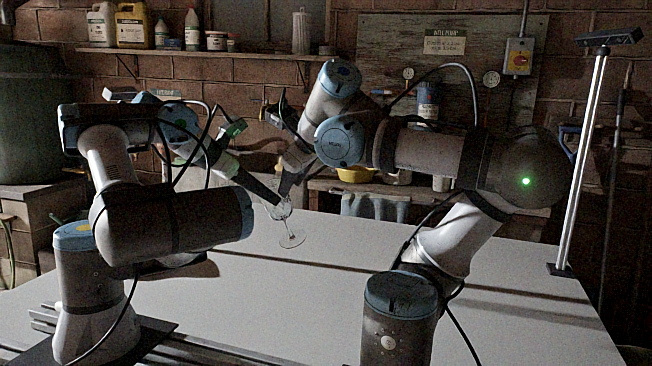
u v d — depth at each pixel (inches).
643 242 75.76
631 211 81.53
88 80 108.69
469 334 33.42
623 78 76.78
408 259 23.86
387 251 48.36
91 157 21.32
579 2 75.79
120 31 94.48
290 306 36.28
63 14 106.02
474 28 80.65
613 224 82.94
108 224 17.57
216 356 27.27
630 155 79.32
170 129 24.64
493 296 39.40
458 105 84.72
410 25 83.63
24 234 94.89
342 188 73.14
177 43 92.95
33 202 94.07
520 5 78.42
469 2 80.60
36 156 96.00
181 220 19.11
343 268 43.71
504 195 17.51
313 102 24.94
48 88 95.36
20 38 111.41
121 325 26.61
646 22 73.87
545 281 42.80
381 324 19.36
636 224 81.82
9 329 31.72
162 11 98.48
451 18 81.32
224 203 20.47
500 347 31.98
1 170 94.29
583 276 86.79
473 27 80.65
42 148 96.37
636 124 77.02
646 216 75.50
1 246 97.77
